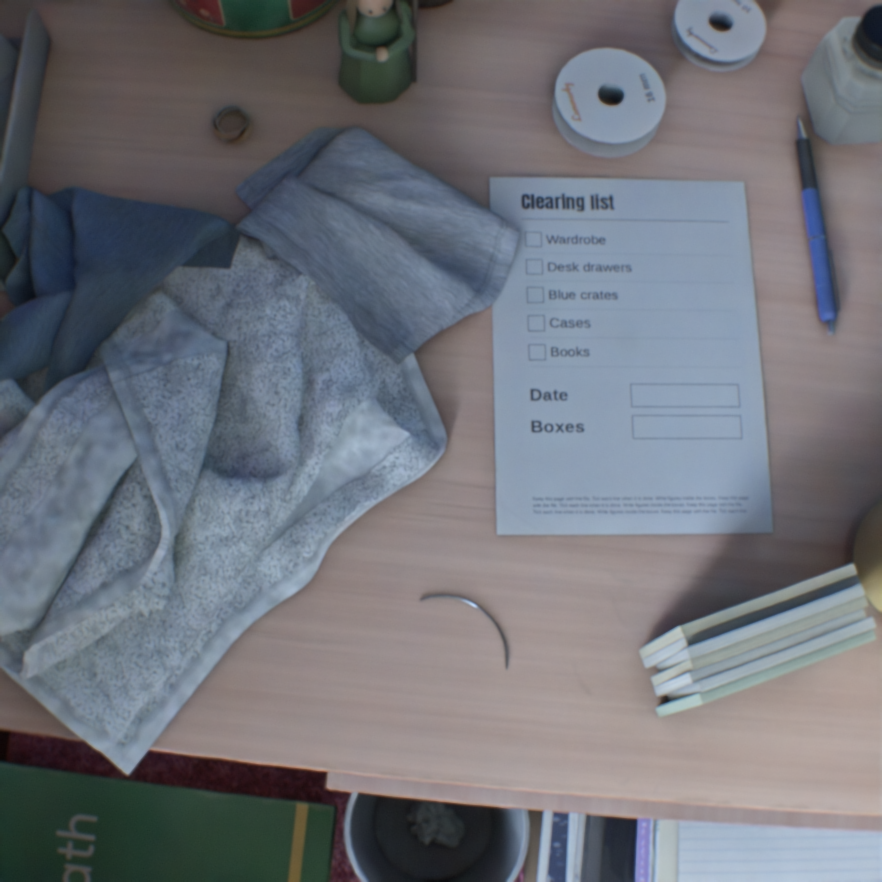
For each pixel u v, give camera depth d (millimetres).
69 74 764
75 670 658
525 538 694
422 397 708
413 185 728
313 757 664
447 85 762
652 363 717
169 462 653
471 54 768
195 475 662
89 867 1281
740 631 580
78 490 646
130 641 658
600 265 732
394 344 714
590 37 771
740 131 756
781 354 721
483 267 730
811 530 695
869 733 668
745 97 762
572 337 721
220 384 690
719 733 668
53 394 663
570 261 732
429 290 717
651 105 739
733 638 579
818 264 725
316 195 715
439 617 683
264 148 751
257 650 678
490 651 679
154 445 654
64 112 757
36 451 656
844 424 711
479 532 695
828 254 728
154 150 751
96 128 755
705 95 762
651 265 732
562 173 748
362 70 725
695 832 786
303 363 698
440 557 691
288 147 751
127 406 661
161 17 774
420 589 687
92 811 1295
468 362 718
